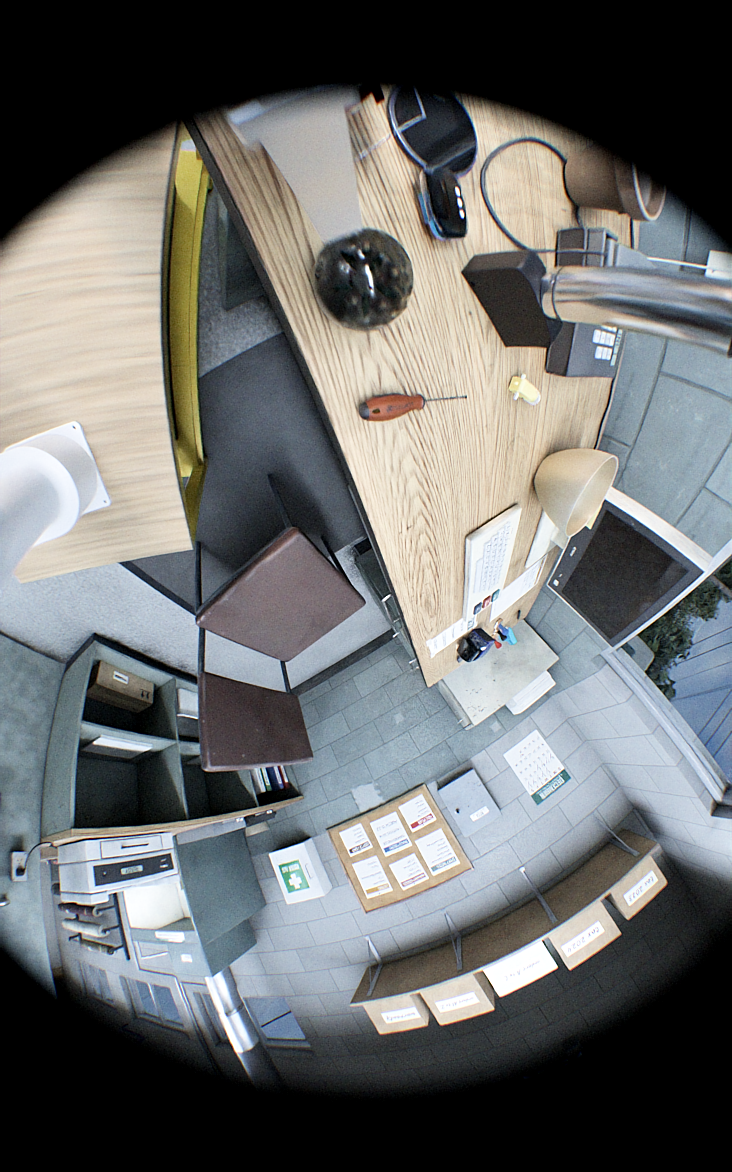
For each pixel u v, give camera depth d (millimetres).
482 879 999
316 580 716
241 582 605
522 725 1459
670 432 306
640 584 402
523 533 571
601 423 396
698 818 424
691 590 443
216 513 886
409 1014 424
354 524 1244
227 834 1395
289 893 1122
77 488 194
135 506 300
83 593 766
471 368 231
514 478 407
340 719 1900
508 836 1105
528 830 1082
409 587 496
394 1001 492
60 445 170
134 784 905
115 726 1005
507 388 266
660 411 302
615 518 399
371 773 1605
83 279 86
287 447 844
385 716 1811
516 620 1190
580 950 412
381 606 1232
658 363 244
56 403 155
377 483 300
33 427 151
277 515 1022
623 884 530
